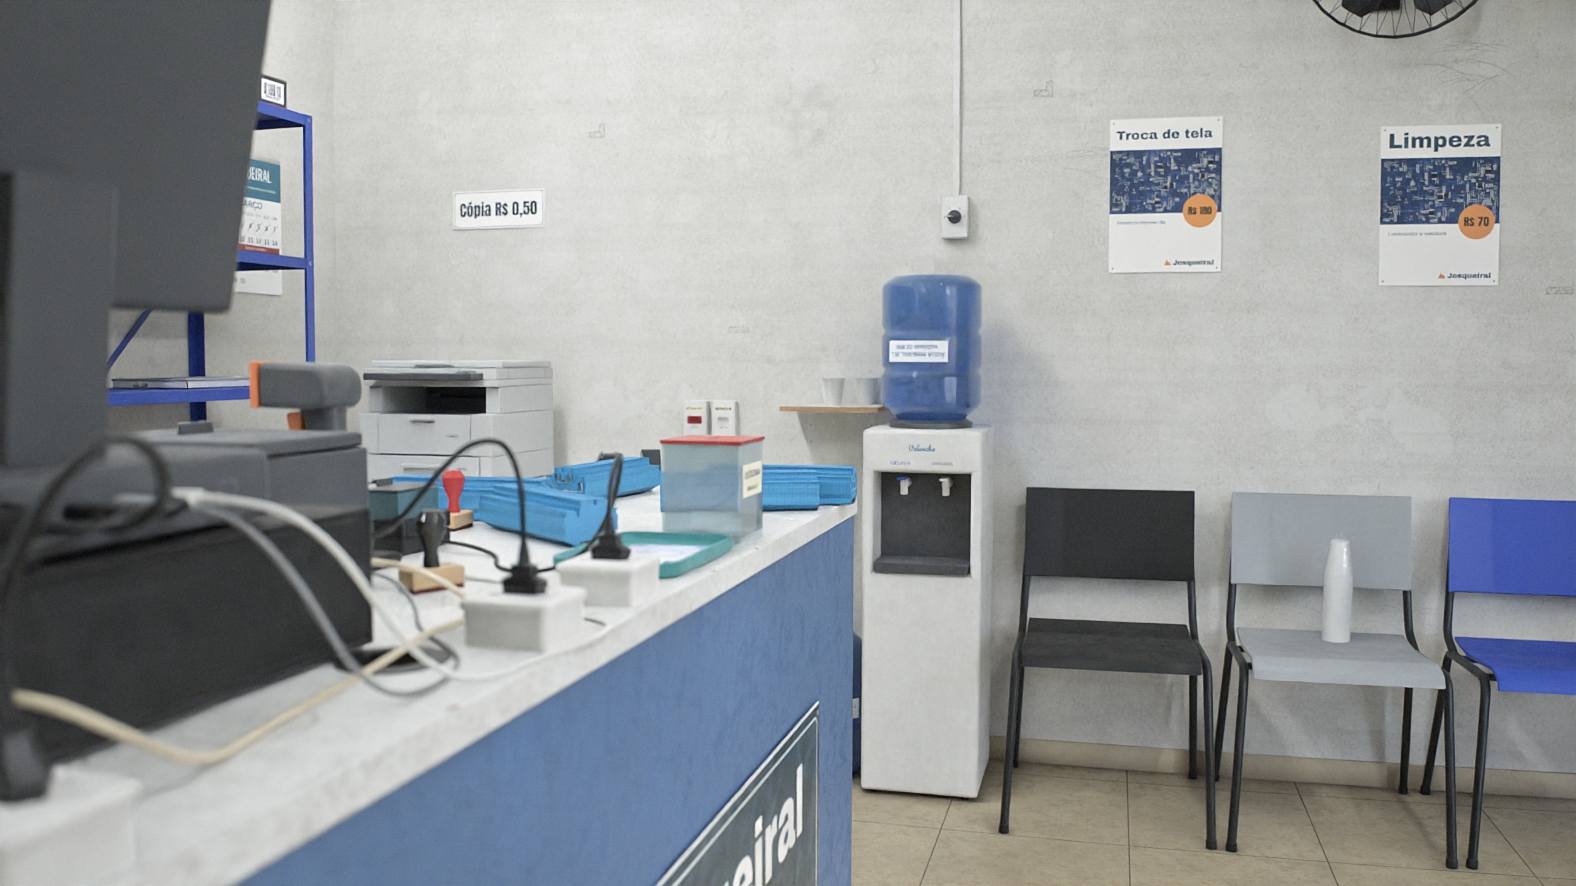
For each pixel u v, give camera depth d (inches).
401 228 152.20
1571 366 119.43
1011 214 132.90
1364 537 123.27
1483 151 120.23
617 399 146.05
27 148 25.01
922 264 135.73
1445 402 122.74
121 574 24.18
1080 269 131.38
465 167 149.41
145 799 21.37
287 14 144.16
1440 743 124.71
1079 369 132.04
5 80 24.16
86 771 22.75
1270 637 121.39
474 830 28.49
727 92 140.29
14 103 24.48
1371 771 126.36
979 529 121.34
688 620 43.03
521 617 32.95
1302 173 124.98
